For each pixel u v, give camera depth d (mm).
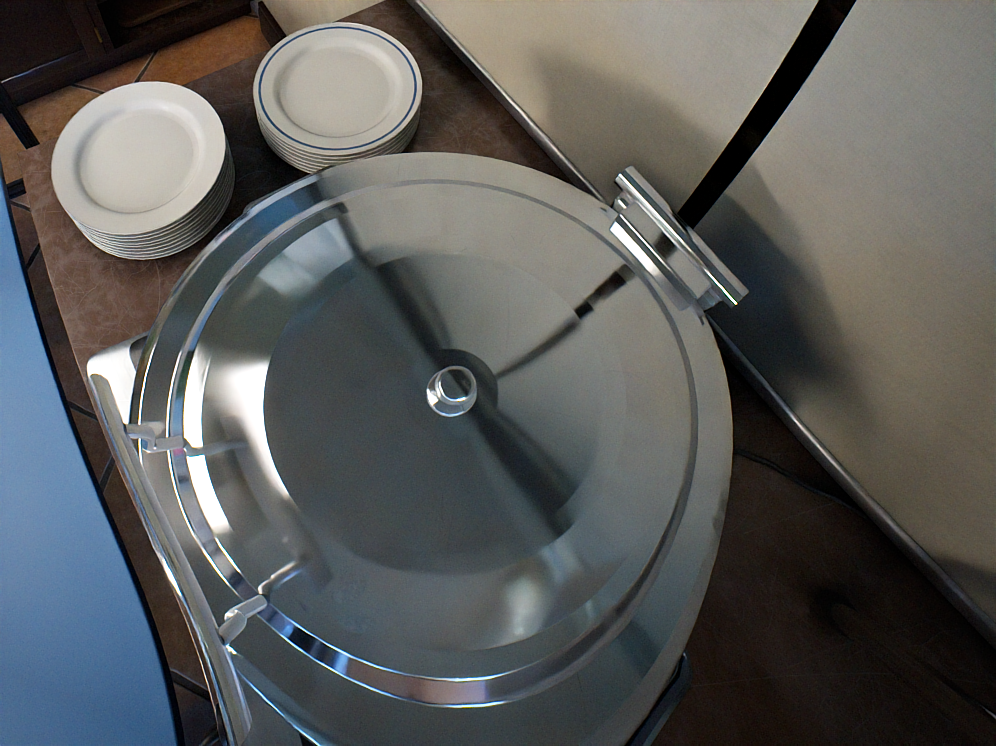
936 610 439
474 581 281
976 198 320
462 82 965
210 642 231
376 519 309
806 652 423
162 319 460
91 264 765
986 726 320
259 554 311
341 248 458
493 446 334
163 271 760
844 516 483
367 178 544
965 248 334
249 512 327
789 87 915
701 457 349
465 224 468
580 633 270
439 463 329
